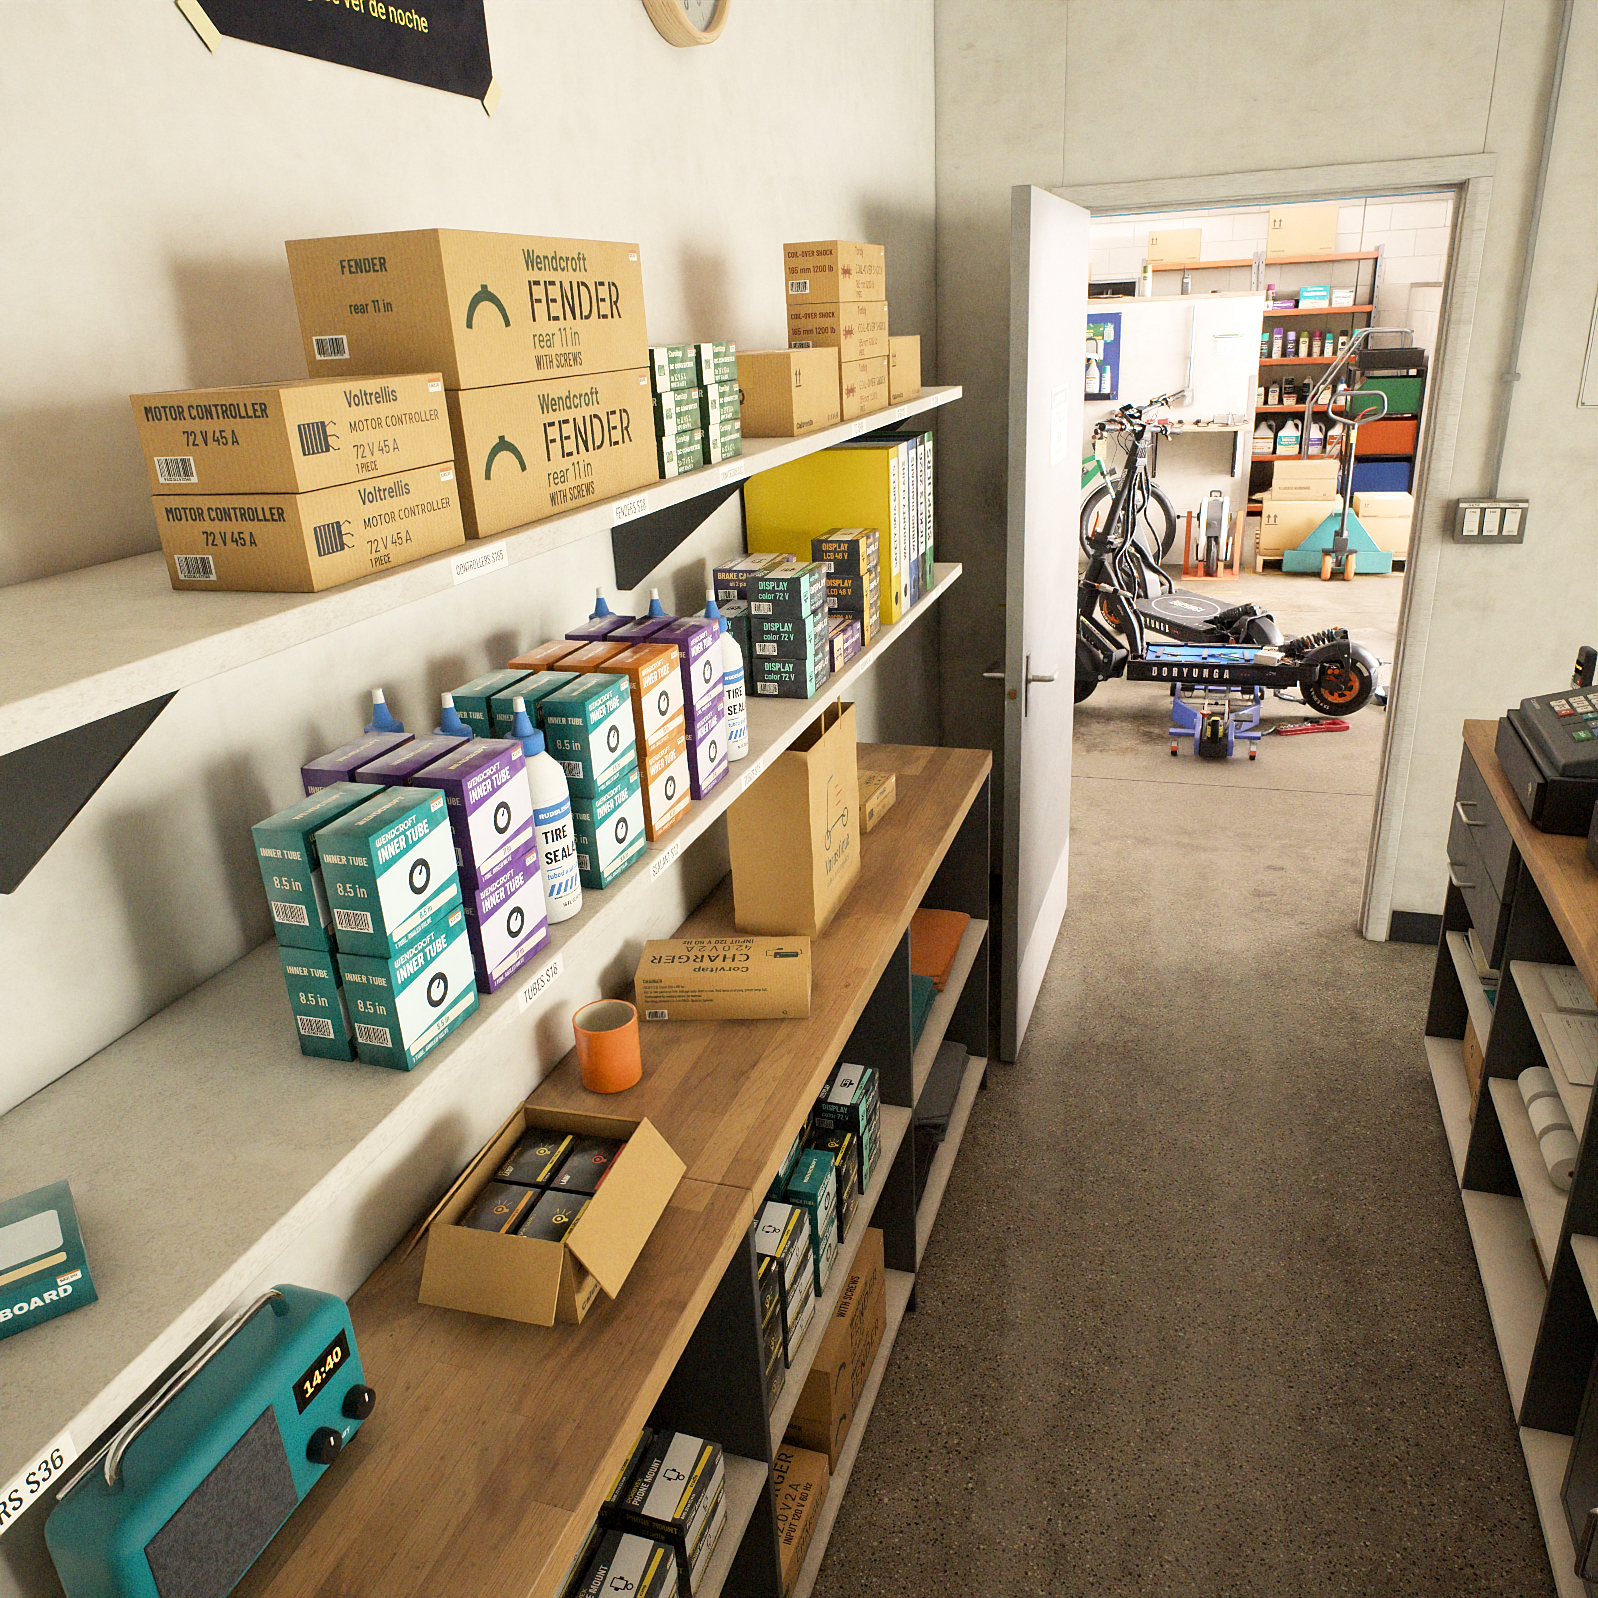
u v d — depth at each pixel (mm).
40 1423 632
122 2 920
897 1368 2293
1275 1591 1866
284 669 1131
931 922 2842
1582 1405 1800
